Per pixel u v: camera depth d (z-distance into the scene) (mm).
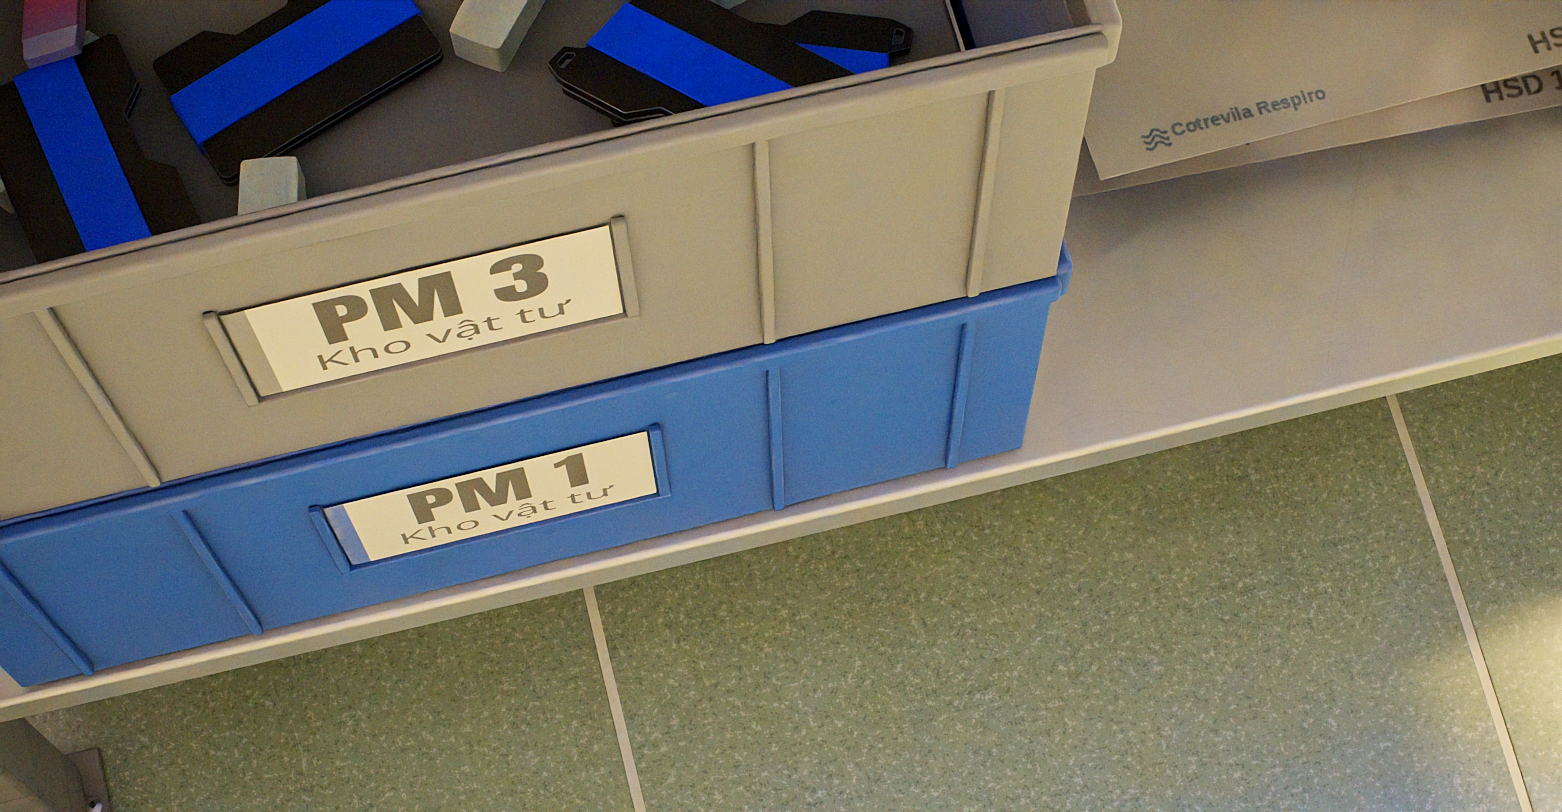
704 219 773
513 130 898
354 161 894
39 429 790
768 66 879
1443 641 1238
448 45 910
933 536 1259
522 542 988
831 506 1030
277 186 872
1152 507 1264
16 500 835
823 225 797
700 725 1226
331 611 1006
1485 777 1214
